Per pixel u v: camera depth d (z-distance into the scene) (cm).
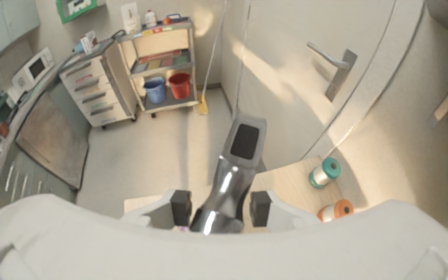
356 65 27.2
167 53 123.4
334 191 40.3
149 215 6.0
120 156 124.5
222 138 143.5
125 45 110.2
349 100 32.9
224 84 170.3
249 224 35.0
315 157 47.8
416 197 13.5
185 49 133.6
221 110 165.9
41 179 52.1
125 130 143.1
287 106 65.1
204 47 141.5
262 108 90.6
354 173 34.7
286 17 46.1
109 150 127.1
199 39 132.5
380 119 24.3
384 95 21.7
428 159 11.3
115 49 94.2
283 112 69.4
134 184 110.5
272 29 58.2
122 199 101.4
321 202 38.3
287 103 64.5
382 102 22.7
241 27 89.2
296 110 59.3
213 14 113.3
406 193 16.7
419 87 11.6
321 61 39.0
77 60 68.2
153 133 142.7
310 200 38.8
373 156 27.7
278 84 67.8
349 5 20.0
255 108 100.8
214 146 137.8
